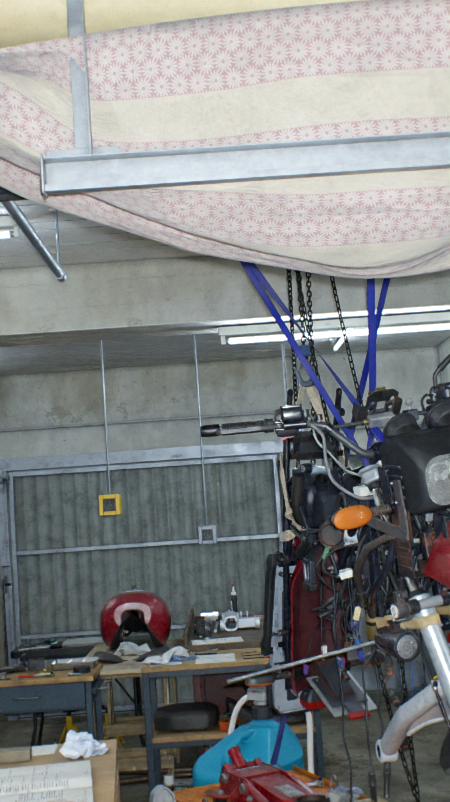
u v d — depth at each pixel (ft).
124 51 6.083
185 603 29.793
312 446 12.602
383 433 9.253
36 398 30.316
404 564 8.872
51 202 7.137
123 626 23.456
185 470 30.155
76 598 29.833
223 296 17.300
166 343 26.433
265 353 29.498
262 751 15.563
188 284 17.318
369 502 9.935
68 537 29.986
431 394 10.153
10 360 27.537
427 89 6.132
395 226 6.374
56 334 17.542
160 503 30.071
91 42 6.092
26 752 9.123
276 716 18.633
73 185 5.956
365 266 6.728
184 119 6.209
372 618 9.896
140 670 20.304
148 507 30.061
